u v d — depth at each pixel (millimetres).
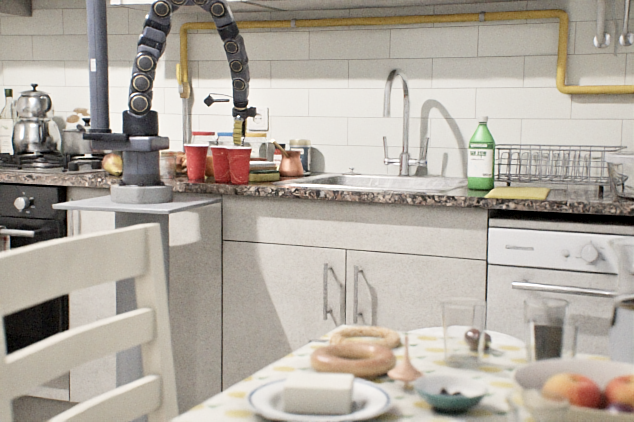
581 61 2870
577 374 1113
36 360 1232
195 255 2830
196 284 2839
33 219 3010
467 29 3001
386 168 3160
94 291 2996
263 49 3302
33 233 2948
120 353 2583
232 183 2756
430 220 2514
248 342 2785
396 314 2582
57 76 3675
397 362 1408
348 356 1403
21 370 1201
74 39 3624
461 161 3051
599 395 1083
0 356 1156
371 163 3180
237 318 2792
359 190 2567
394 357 1354
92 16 2496
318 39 3213
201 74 3415
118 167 2992
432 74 3062
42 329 3040
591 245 2332
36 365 1233
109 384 3008
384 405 1154
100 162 3209
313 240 2663
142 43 2512
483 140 2592
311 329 2695
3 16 3711
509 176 2661
